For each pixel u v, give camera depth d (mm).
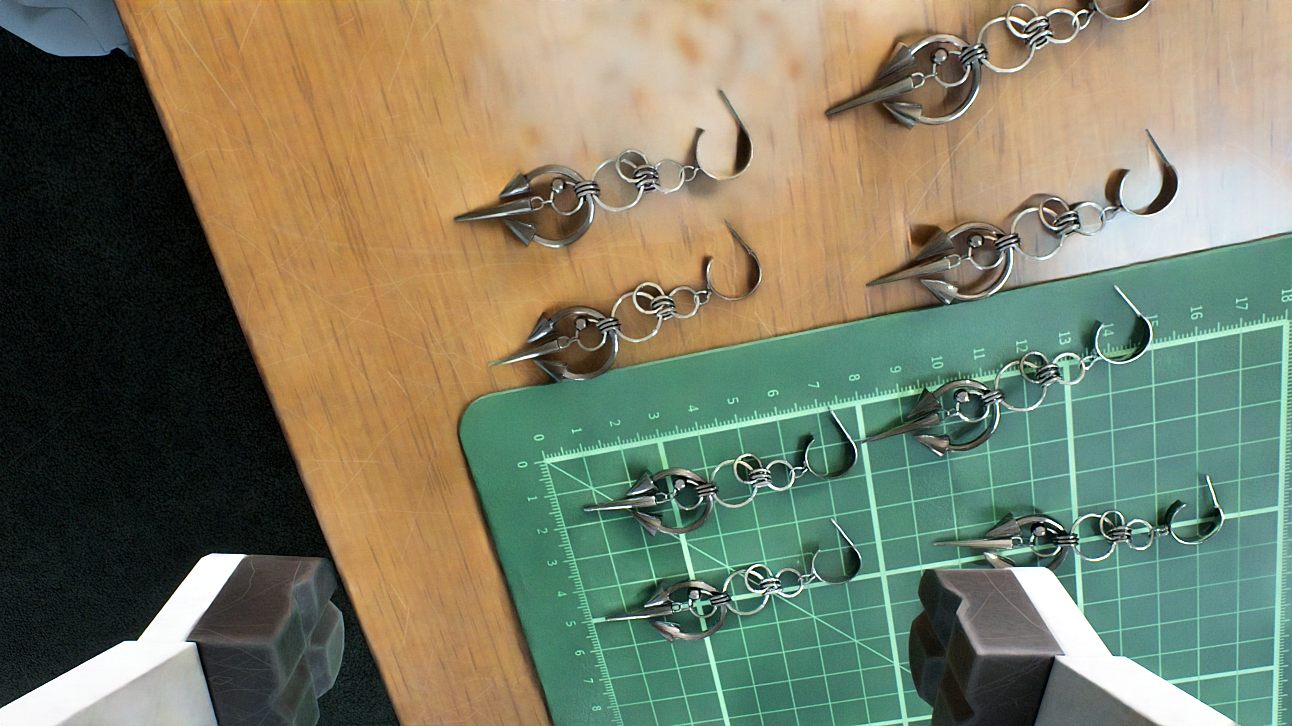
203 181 197
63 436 1065
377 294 205
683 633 227
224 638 87
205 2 184
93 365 1029
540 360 205
